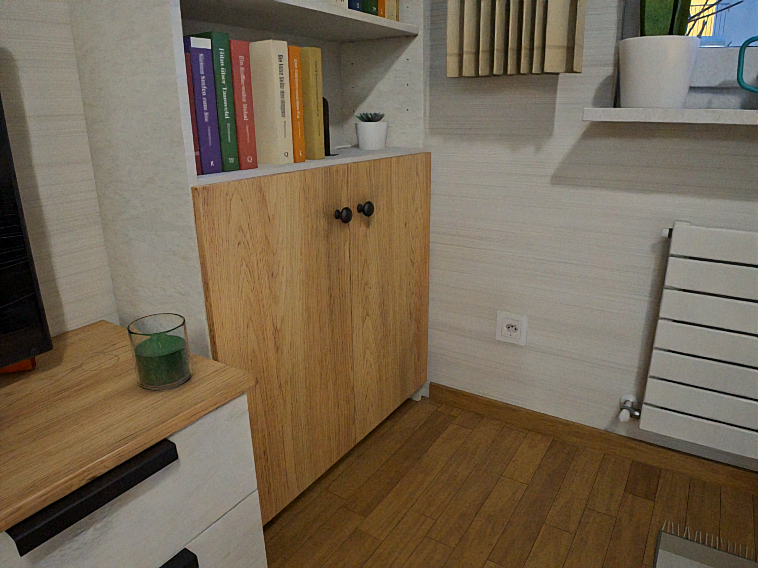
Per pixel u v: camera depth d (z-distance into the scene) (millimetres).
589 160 1204
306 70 1032
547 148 1249
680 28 966
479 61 1081
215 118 850
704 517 1124
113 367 800
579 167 1221
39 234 871
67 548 569
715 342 1091
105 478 584
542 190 1284
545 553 1051
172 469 684
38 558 540
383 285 1297
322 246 1064
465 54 1104
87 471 569
